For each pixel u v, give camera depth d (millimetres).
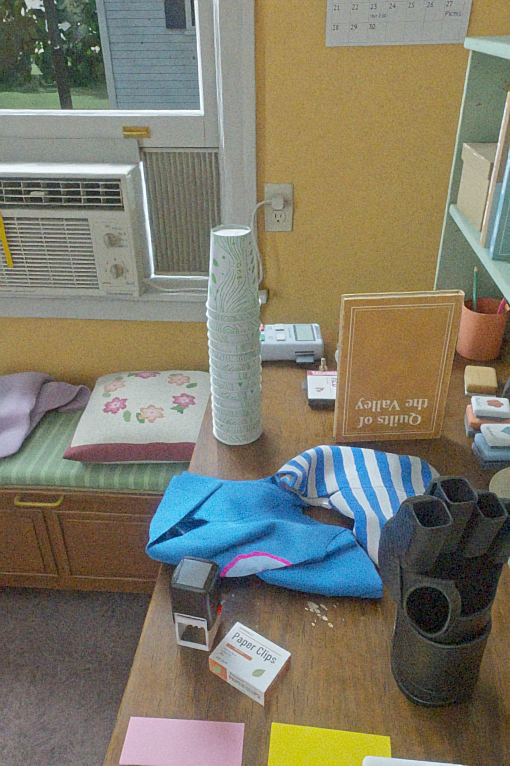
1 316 1663
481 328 1155
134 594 1667
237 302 850
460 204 1099
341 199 1438
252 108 1339
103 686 1444
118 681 1454
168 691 621
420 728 587
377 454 896
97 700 1416
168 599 717
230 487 857
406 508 499
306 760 562
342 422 955
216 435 988
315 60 1299
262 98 1344
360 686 623
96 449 1344
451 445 962
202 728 588
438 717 596
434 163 1381
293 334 1217
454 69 1286
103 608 1631
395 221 1454
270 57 1304
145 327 1657
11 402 1500
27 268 1512
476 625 551
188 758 566
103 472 1391
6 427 1466
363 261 1510
